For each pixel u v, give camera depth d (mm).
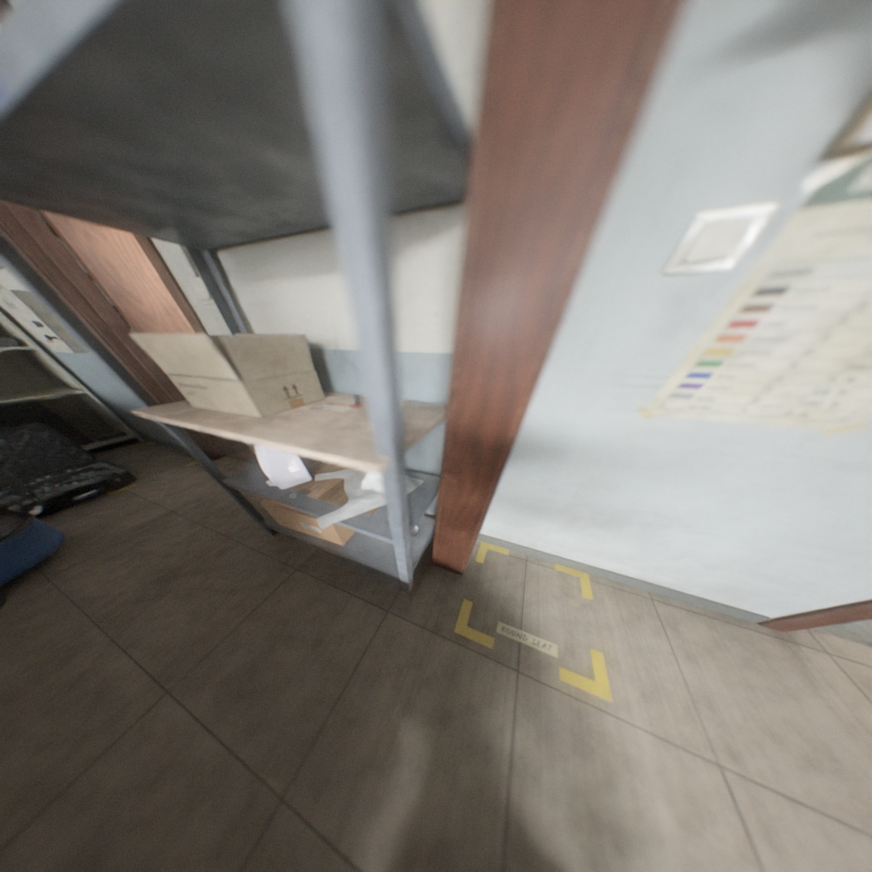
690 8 244
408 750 551
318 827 464
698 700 628
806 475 474
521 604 849
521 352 327
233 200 387
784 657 713
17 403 1709
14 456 1336
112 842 450
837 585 605
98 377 1566
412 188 353
